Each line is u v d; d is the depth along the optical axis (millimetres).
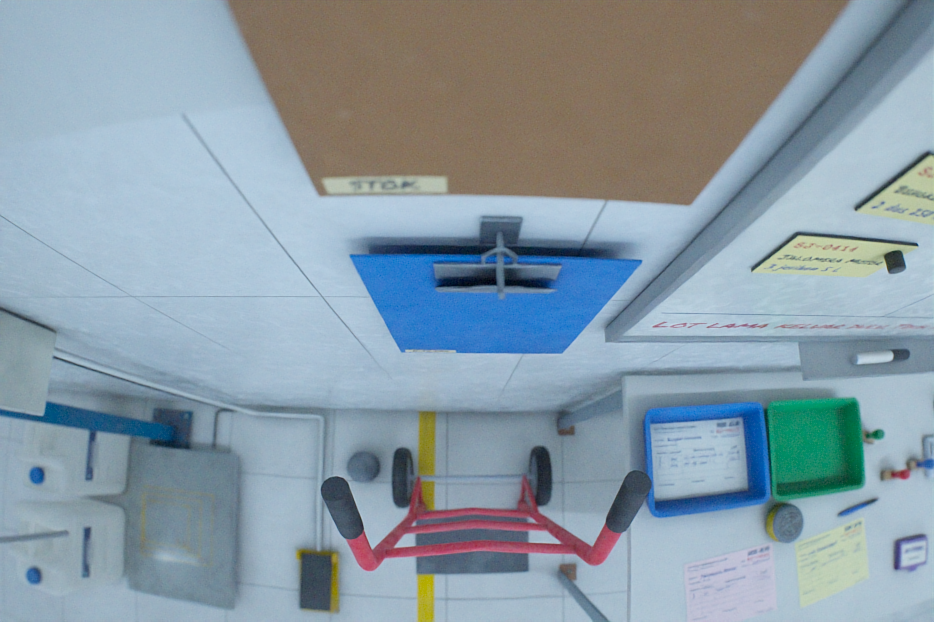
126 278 441
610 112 203
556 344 629
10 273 410
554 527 951
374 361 836
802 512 844
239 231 353
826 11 132
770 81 173
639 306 492
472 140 226
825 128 201
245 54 185
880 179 238
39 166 240
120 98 198
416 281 411
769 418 851
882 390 925
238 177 281
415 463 1602
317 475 1575
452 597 1473
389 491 1571
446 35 163
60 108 195
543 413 1666
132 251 378
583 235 367
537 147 231
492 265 371
